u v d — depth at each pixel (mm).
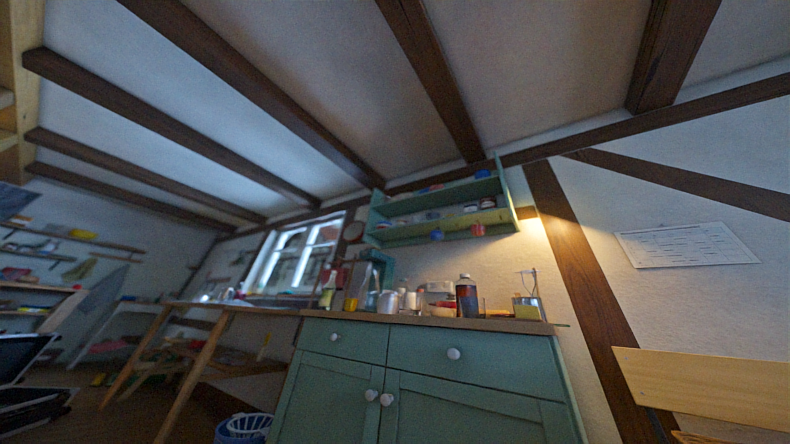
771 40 988
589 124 1369
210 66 1160
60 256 2541
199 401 1753
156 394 1823
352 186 2321
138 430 1292
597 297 899
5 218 2423
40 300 2472
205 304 1387
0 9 965
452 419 577
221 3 1007
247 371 1329
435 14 989
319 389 819
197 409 1613
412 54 1040
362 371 766
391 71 1227
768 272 720
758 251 754
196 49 1088
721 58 1063
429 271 1367
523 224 1229
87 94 1374
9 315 2310
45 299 2498
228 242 3560
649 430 669
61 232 2697
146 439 1212
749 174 873
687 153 1019
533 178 1357
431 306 1236
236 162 1934
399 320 775
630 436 680
